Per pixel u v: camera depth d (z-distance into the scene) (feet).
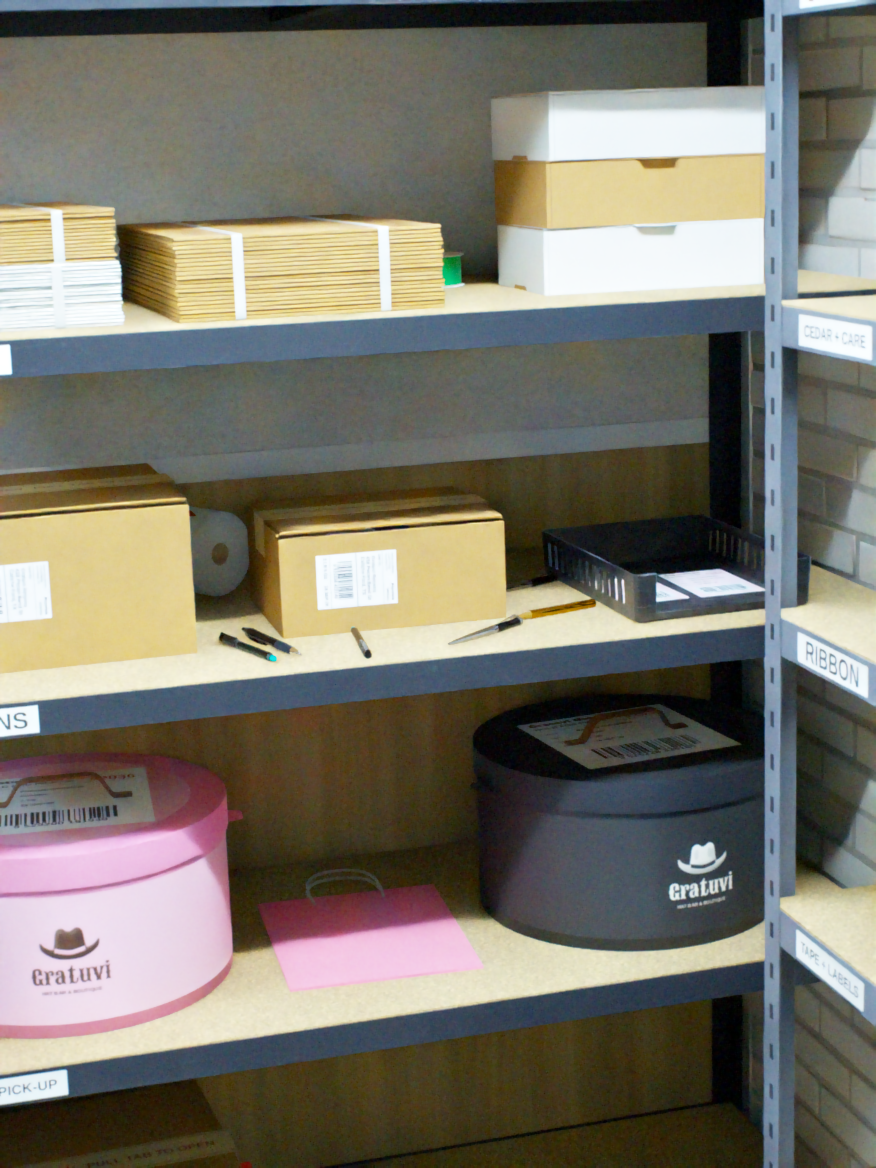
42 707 7.916
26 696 7.942
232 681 8.102
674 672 10.812
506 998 8.717
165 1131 9.671
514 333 8.135
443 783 10.579
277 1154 10.740
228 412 9.905
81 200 9.520
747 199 8.803
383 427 10.131
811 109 9.518
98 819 8.715
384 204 9.911
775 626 7.451
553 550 9.613
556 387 10.334
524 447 10.325
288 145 9.730
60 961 8.390
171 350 7.779
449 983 8.877
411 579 8.798
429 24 9.753
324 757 10.374
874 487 9.257
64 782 9.234
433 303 8.230
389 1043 8.600
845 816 9.849
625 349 10.395
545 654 8.443
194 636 8.497
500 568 8.891
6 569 8.214
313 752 10.353
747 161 8.769
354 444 10.082
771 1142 7.912
